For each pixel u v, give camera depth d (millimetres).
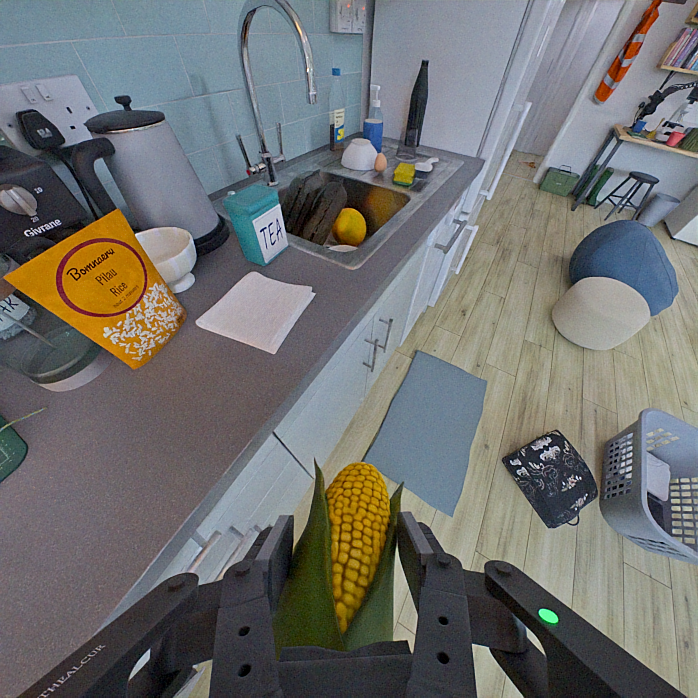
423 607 59
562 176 2967
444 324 1665
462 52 810
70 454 280
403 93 971
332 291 466
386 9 821
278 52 663
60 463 274
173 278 405
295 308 419
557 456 1043
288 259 519
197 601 71
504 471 1139
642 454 944
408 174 760
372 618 92
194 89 544
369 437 1203
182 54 496
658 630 832
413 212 667
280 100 736
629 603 876
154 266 344
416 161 931
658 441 1129
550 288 1957
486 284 1941
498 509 1047
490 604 73
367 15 871
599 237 1775
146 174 393
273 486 565
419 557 89
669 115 2369
